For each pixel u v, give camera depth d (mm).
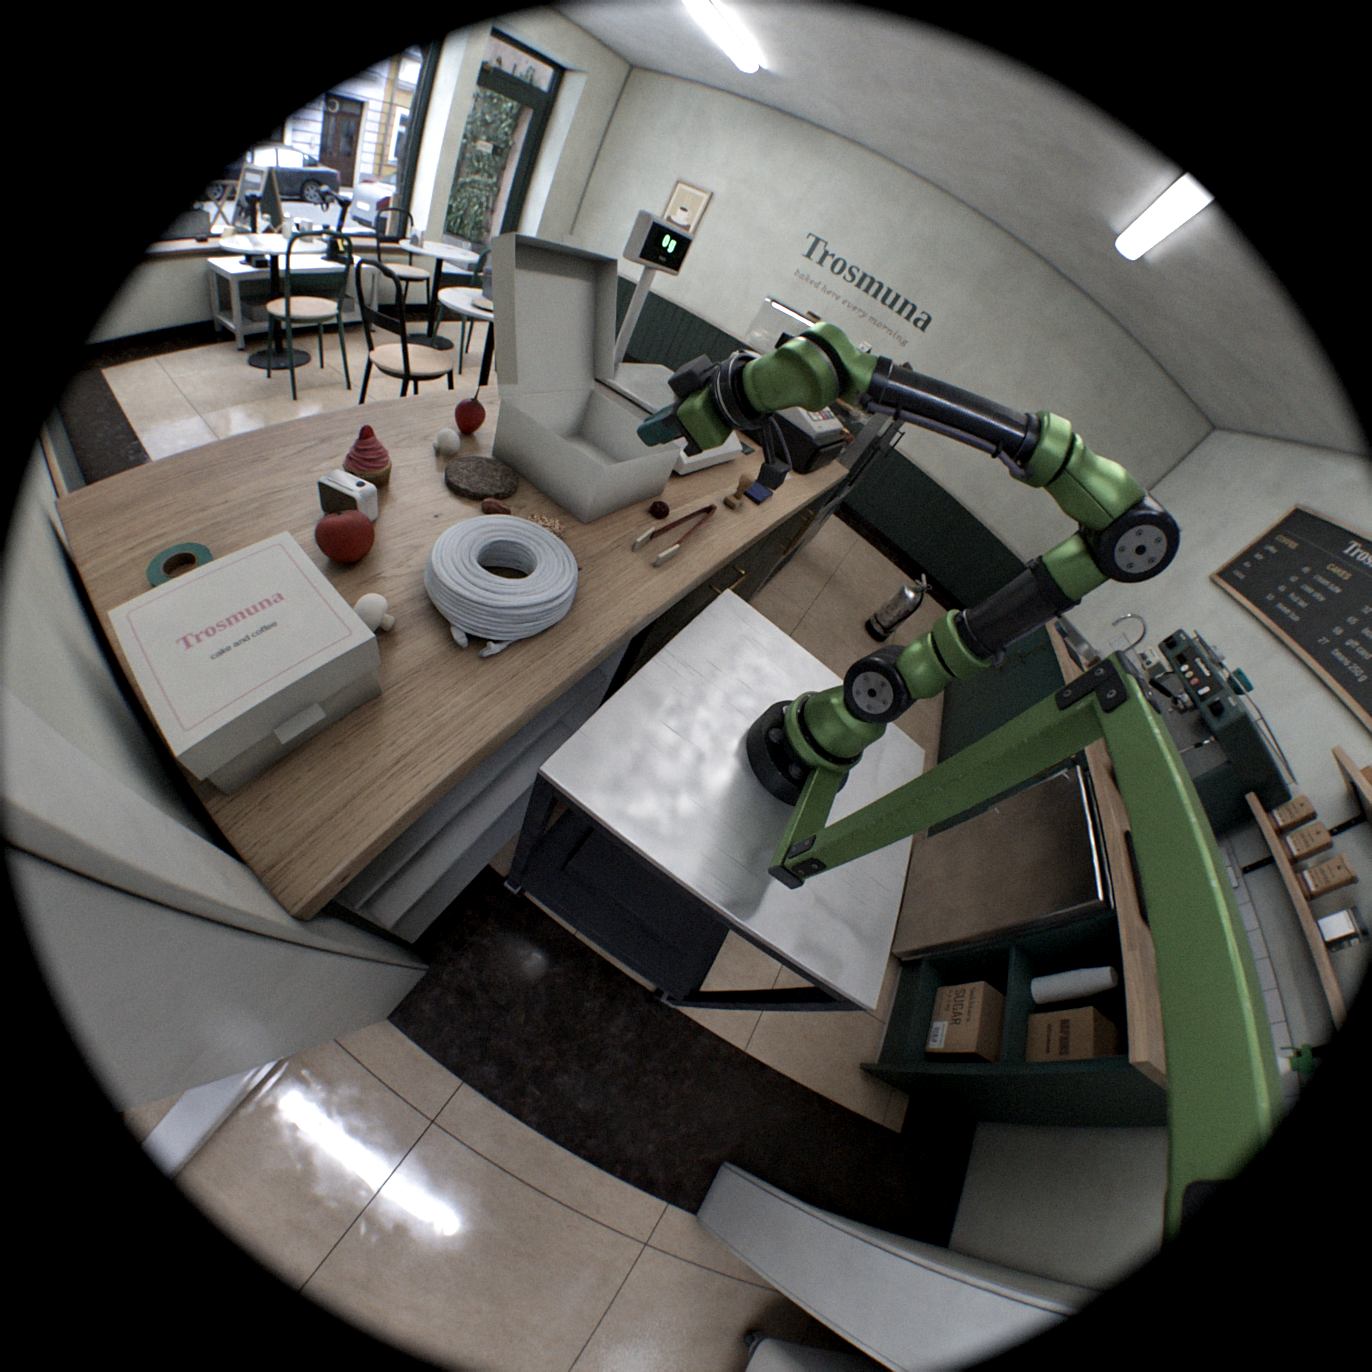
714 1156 898
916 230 2363
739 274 3134
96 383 1085
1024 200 1580
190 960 131
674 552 668
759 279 3100
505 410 568
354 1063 703
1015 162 1299
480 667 424
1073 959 1017
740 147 2398
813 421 1154
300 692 266
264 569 281
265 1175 474
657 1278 657
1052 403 2668
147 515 305
